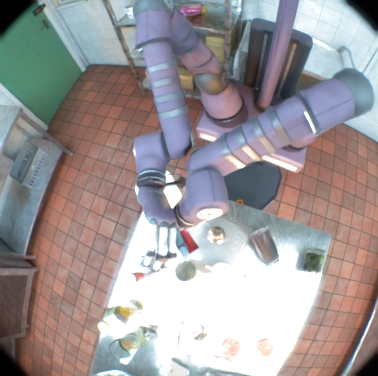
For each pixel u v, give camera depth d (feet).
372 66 3.357
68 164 6.602
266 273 2.555
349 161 5.746
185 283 2.622
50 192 6.424
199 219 1.428
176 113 1.460
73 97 7.404
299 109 1.019
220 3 3.871
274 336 2.302
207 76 2.134
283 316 2.367
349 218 5.323
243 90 2.871
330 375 3.978
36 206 5.631
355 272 4.884
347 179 5.617
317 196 5.607
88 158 6.565
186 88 6.138
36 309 5.425
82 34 5.956
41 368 4.739
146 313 2.555
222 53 4.343
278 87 2.659
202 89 2.284
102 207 6.104
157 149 1.566
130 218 5.946
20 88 5.079
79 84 7.570
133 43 6.187
